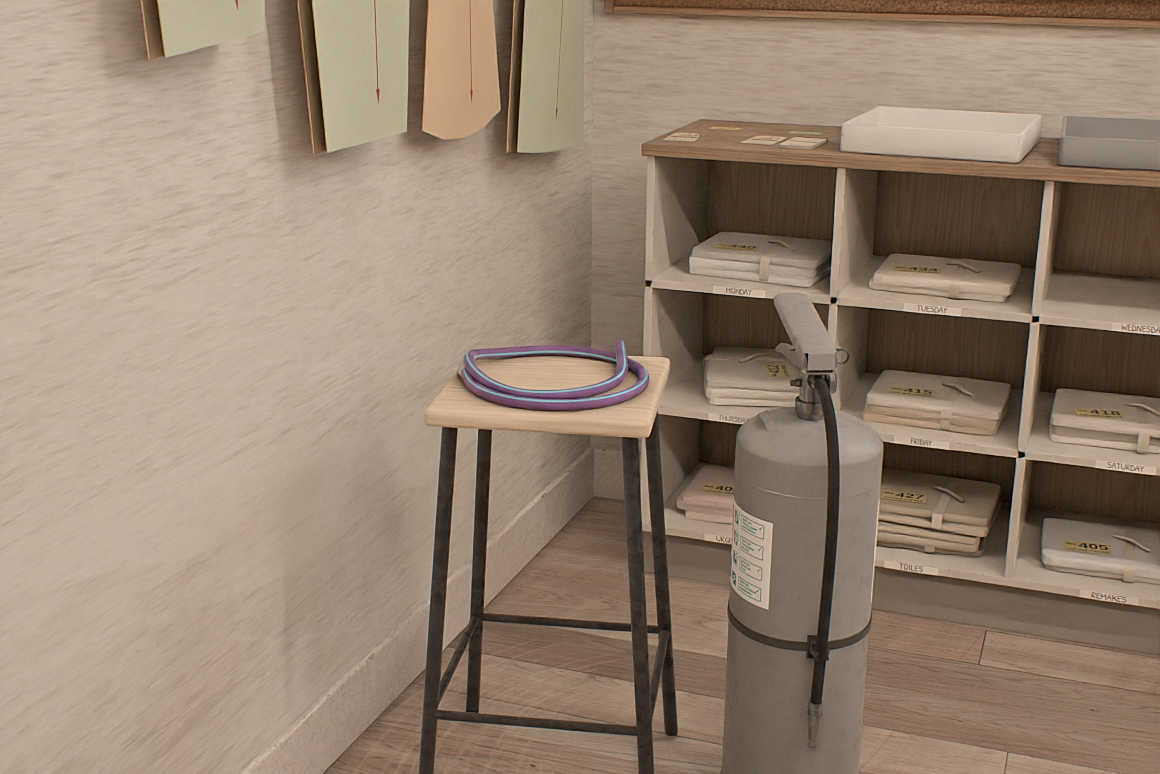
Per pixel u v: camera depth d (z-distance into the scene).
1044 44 2.725
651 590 2.858
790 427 1.915
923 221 2.881
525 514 2.927
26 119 1.488
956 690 2.490
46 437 1.571
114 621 1.720
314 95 1.915
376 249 2.235
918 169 2.480
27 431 1.542
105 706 1.722
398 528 2.417
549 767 2.254
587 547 3.054
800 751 1.990
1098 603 2.624
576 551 3.034
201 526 1.870
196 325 1.811
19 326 1.513
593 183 3.124
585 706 2.431
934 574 2.688
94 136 1.591
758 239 2.839
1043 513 2.934
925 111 2.765
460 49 2.317
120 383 1.681
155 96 1.683
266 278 1.951
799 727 1.978
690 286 2.697
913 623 2.727
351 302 2.179
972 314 2.527
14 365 1.512
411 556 2.476
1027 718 2.400
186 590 1.854
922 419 2.666
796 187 2.952
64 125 1.543
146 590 1.773
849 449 1.878
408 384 2.392
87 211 1.594
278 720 2.111
